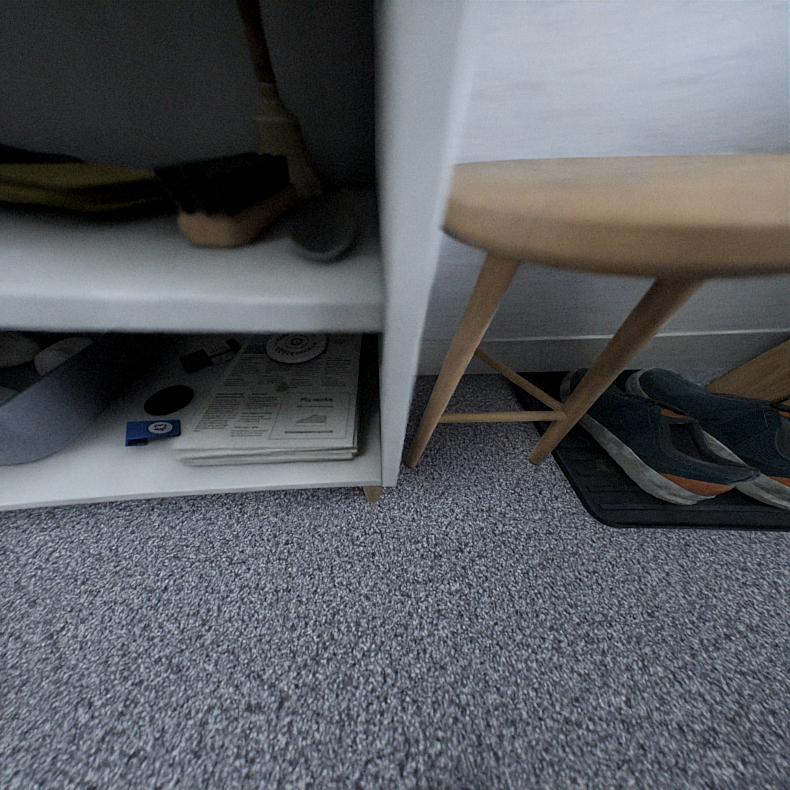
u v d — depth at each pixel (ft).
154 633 1.033
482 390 1.987
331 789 0.817
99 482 0.893
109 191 0.546
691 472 1.237
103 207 0.522
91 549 1.226
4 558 1.216
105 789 0.833
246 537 1.247
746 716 0.953
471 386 2.017
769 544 1.307
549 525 1.310
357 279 0.405
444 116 0.205
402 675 0.955
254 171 0.539
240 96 0.895
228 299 0.350
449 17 0.175
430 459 1.552
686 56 0.957
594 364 0.991
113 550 1.221
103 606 1.091
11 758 0.879
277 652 0.990
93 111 0.927
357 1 0.779
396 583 1.129
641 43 0.925
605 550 1.246
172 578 1.144
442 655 0.990
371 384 1.249
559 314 1.729
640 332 0.824
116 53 0.843
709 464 1.189
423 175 0.230
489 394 1.957
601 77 0.965
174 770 0.844
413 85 0.193
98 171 0.638
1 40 0.842
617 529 1.312
